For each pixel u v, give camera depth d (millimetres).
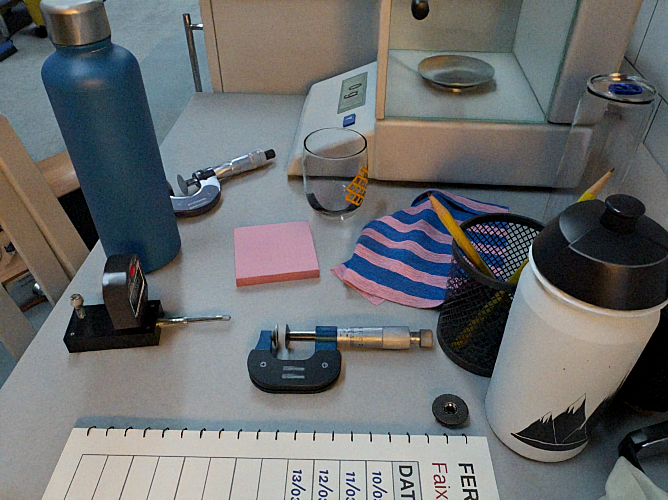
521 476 350
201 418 383
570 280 264
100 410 388
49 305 1493
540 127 549
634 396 357
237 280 482
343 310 464
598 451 364
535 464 357
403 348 424
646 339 280
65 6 360
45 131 2274
